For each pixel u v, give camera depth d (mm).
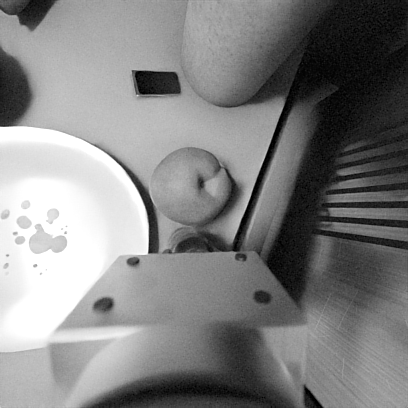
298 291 213
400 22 260
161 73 230
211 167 175
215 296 69
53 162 198
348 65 328
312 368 170
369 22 270
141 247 213
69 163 201
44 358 207
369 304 150
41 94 204
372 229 168
